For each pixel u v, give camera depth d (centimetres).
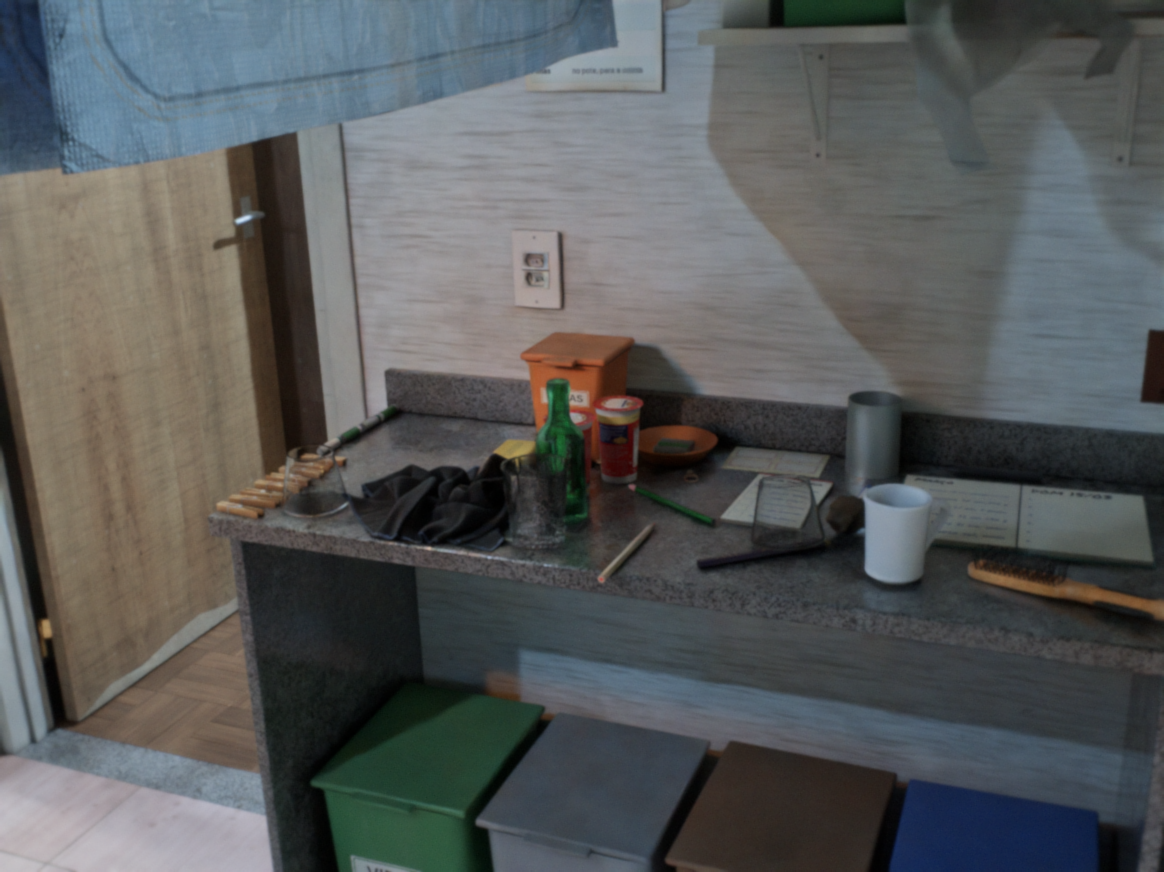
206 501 326.2
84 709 291.9
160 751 279.4
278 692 185.9
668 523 162.3
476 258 198.5
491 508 162.8
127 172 288.5
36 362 268.7
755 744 207.3
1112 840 187.7
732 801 183.5
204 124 47.4
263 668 181.8
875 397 178.6
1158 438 167.2
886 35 145.3
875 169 171.7
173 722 290.6
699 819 179.7
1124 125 156.0
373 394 213.8
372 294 207.7
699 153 180.0
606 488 174.7
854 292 178.0
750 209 179.8
